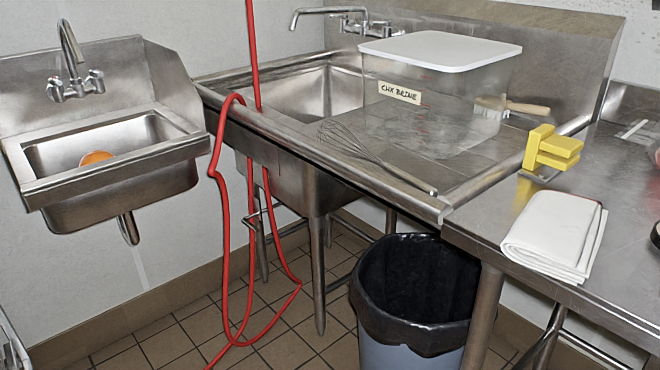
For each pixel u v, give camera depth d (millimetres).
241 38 1485
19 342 1294
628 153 886
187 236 1643
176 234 1607
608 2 972
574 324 1331
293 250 2055
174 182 1114
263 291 1819
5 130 1101
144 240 1527
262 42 1545
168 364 1506
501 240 639
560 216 639
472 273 1253
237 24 1456
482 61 874
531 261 580
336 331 1629
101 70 1203
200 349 1562
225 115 1138
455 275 1341
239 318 1690
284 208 1928
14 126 1111
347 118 1181
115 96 1254
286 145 1023
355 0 1504
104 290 1494
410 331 1033
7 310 1298
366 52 982
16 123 1112
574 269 549
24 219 1239
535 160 793
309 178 1230
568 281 556
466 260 1275
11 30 1055
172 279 1670
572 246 578
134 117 1245
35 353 1399
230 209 1731
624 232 650
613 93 1007
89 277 1440
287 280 1876
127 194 1042
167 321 1679
